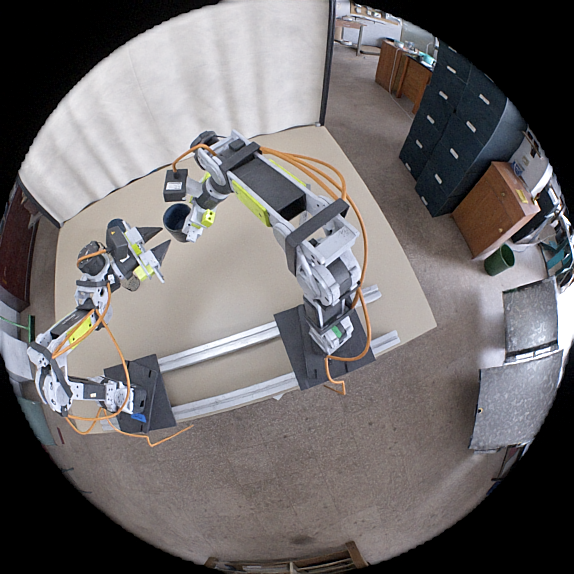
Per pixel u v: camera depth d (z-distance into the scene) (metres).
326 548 1.028
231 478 1.254
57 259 0.864
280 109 0.924
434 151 1.441
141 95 0.607
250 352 0.757
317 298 0.382
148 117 0.720
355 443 1.325
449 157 1.326
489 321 1.532
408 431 1.332
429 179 1.635
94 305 0.462
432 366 1.455
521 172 1.036
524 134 0.718
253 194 0.345
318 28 0.538
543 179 0.874
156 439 1.317
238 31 0.496
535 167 0.875
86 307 0.455
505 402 0.934
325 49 0.651
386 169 1.930
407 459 1.268
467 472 1.162
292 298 0.807
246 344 0.725
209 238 0.872
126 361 0.687
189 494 1.196
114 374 0.682
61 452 1.135
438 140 1.419
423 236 1.737
